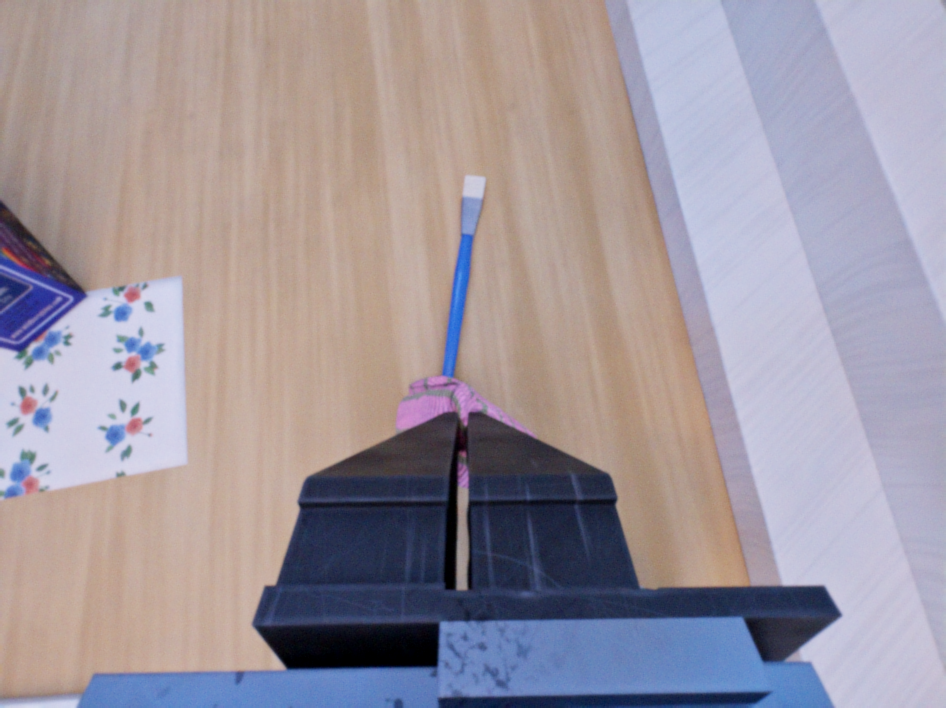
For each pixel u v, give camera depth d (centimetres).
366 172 35.4
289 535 28.8
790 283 29.1
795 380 27.5
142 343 32.0
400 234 34.1
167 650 27.2
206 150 36.0
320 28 39.1
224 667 26.9
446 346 30.8
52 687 26.7
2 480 29.7
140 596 27.9
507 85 37.4
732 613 5.9
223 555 28.5
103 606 27.8
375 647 6.3
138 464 29.9
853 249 26.2
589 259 33.4
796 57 28.6
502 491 7.5
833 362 27.8
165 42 38.8
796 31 28.4
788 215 30.3
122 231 34.3
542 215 34.4
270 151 36.0
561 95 37.2
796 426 26.8
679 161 31.5
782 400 27.2
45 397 31.1
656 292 32.8
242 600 27.8
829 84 26.5
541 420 30.5
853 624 24.2
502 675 5.3
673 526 28.7
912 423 23.9
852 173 25.7
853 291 26.5
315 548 6.9
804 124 28.6
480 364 31.5
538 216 34.4
